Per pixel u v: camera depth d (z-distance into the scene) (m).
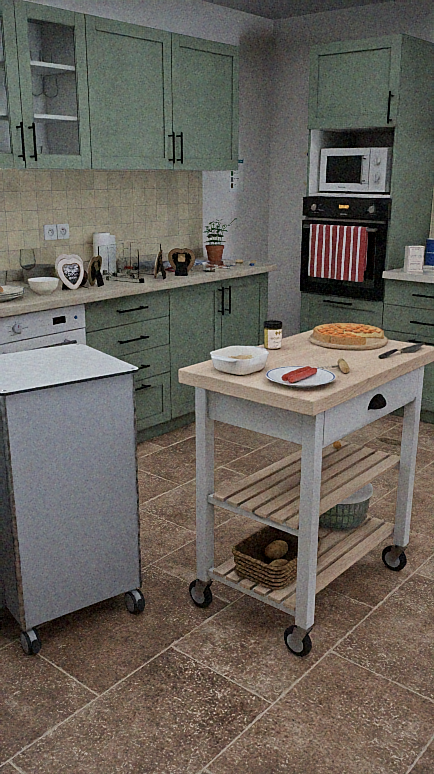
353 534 2.636
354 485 2.387
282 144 5.177
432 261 4.459
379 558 2.820
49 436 2.116
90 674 2.163
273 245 5.424
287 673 2.170
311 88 4.290
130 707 2.030
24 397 2.039
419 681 2.139
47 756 1.859
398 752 1.876
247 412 2.155
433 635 2.352
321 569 2.410
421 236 4.526
